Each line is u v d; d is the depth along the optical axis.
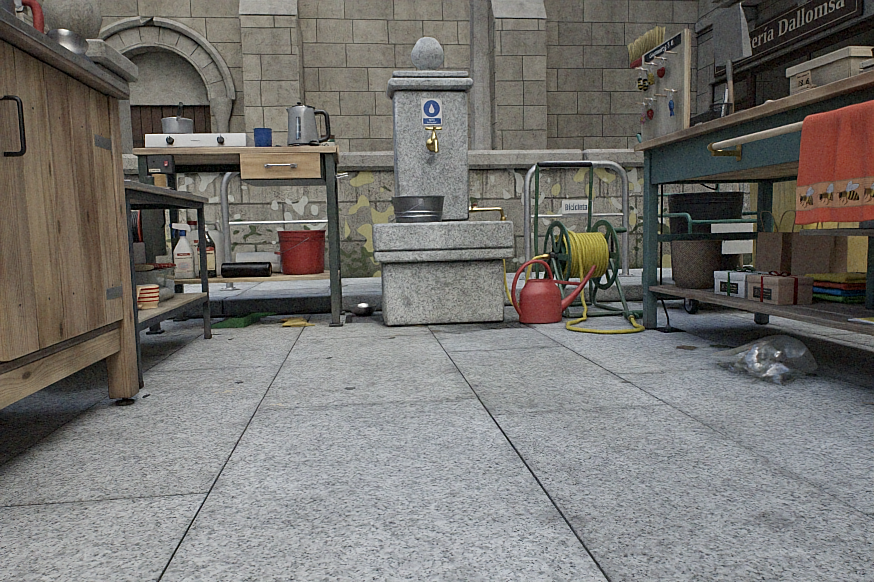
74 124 1.419
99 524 1.000
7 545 0.938
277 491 1.109
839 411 1.492
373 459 1.253
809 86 1.666
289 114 3.071
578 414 1.518
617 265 3.185
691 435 1.348
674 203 3.278
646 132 2.629
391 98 3.428
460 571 0.835
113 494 1.113
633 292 3.746
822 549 0.868
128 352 1.681
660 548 0.881
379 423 1.487
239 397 1.755
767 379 1.810
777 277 2.010
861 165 1.410
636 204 5.044
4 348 1.119
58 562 0.885
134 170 4.543
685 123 2.329
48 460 1.293
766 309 1.912
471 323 3.016
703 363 2.035
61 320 1.324
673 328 2.696
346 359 2.244
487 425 1.451
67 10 4.455
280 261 3.305
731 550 0.871
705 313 3.162
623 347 2.336
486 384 1.834
